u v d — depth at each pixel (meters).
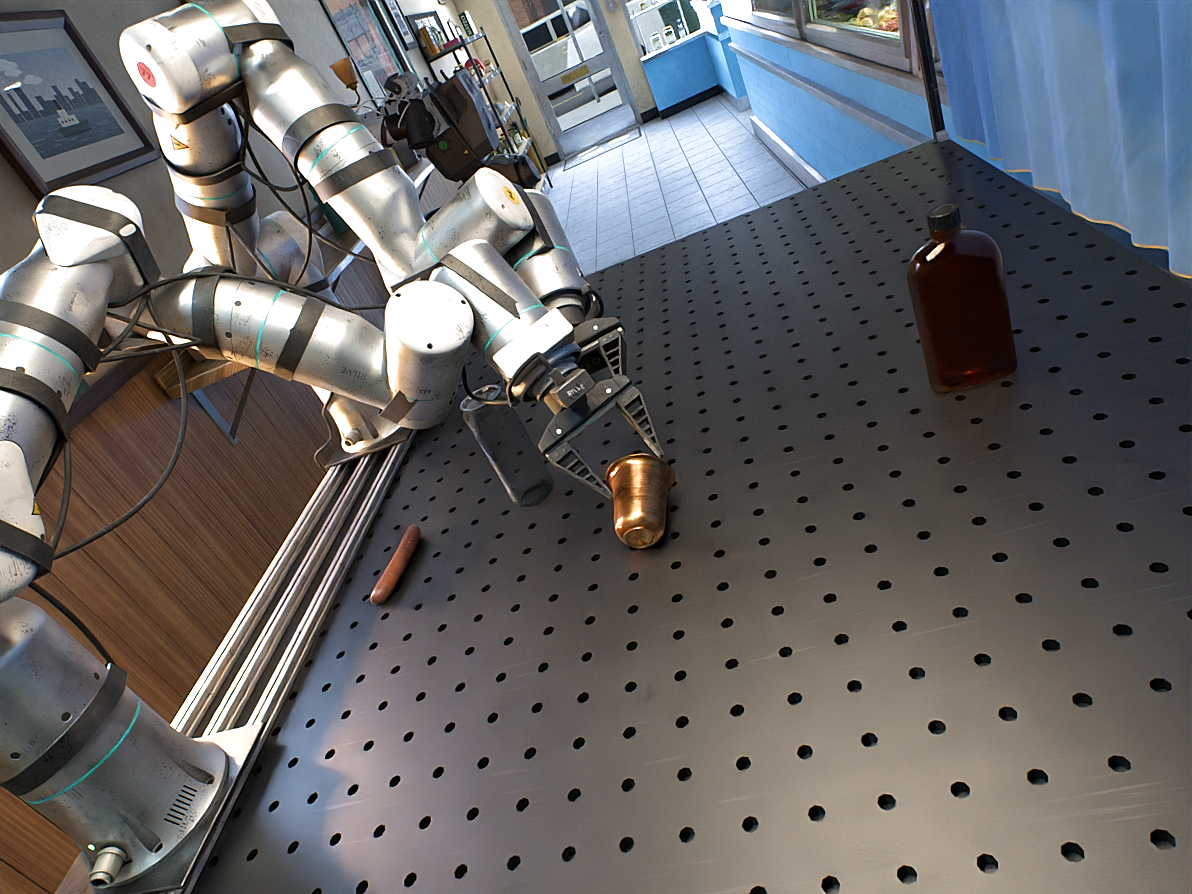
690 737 0.647
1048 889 0.456
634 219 5.379
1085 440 0.734
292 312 0.912
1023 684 0.565
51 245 0.783
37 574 0.657
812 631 0.684
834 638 0.668
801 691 0.638
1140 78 0.852
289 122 0.941
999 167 1.830
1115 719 0.519
